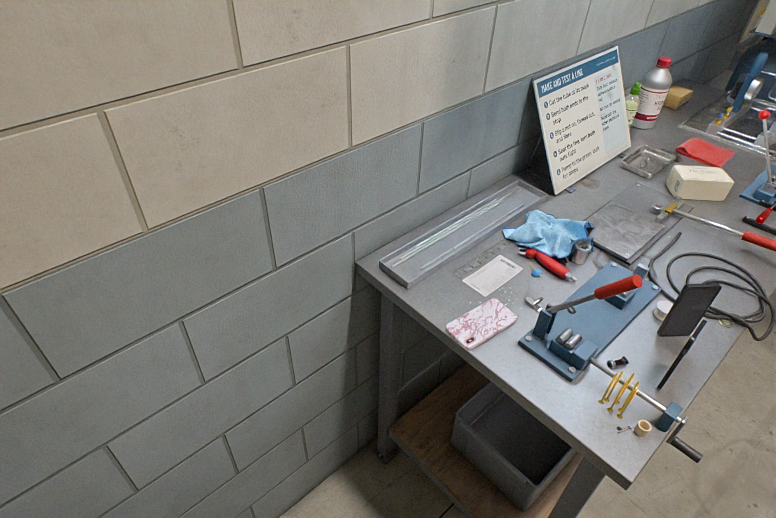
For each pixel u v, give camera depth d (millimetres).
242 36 711
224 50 704
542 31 1217
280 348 1151
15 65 553
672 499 1681
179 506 1199
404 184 1153
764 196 1377
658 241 1259
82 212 685
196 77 697
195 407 1054
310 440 1485
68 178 650
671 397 913
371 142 1006
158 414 989
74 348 784
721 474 1750
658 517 1636
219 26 682
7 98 563
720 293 1122
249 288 982
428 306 1072
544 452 1561
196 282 883
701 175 1380
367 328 1375
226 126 767
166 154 724
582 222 1227
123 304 804
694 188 1380
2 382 732
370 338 1416
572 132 1411
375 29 867
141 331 856
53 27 558
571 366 946
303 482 1600
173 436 1053
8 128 578
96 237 716
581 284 1134
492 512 1425
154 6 616
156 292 836
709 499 1684
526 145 1461
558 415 880
